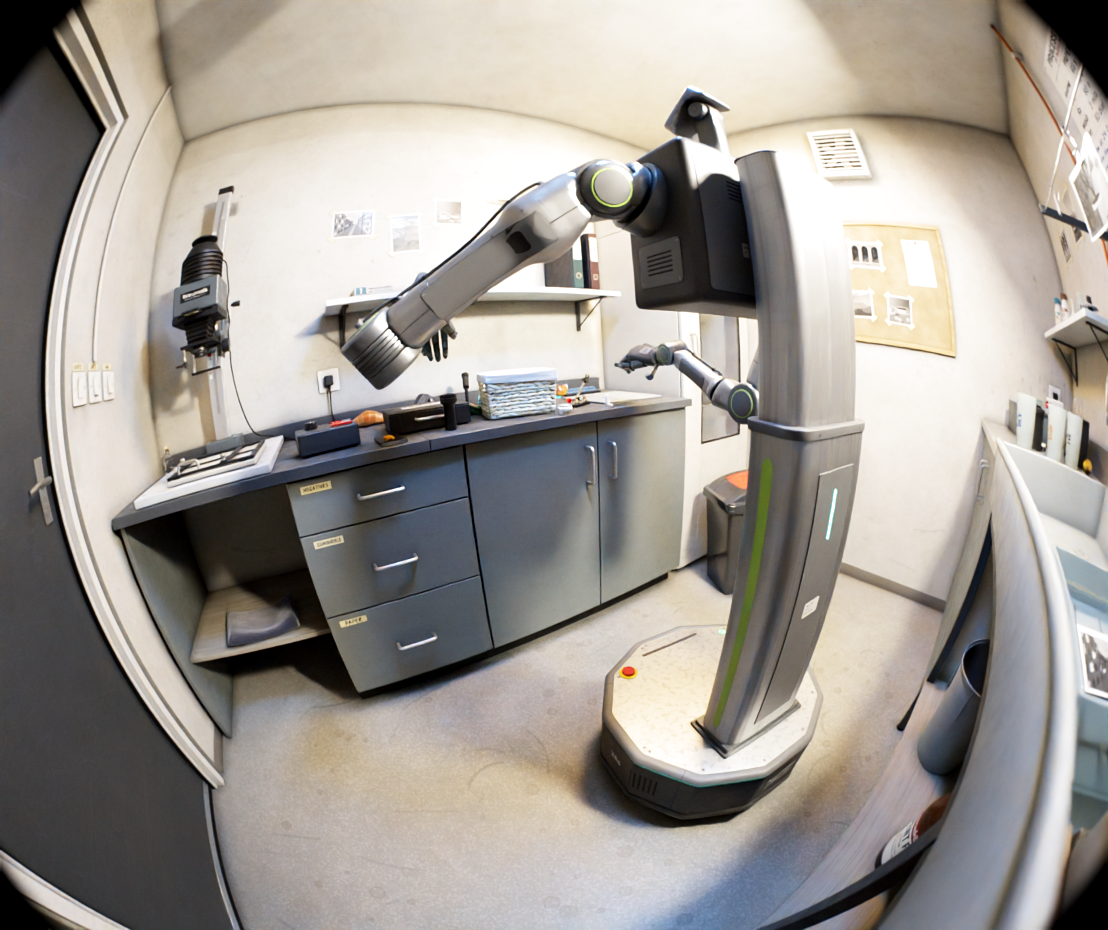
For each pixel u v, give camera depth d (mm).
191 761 569
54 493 309
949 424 1070
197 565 1173
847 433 524
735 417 944
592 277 1624
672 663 1001
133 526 674
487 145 1418
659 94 1188
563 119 1505
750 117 1230
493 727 1105
